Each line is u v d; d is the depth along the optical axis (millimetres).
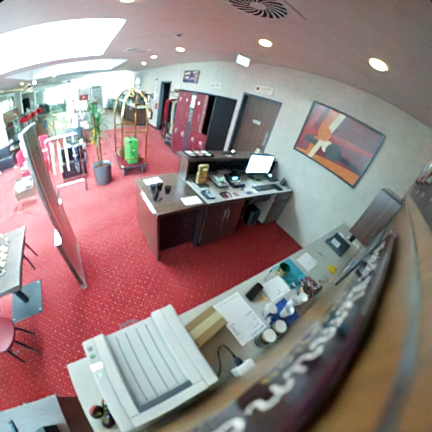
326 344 241
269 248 2932
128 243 2351
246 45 1426
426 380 59
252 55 1810
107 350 576
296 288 1321
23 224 2044
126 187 3189
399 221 708
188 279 2219
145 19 806
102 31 1561
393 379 92
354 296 347
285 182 2896
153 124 6406
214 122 3180
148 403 497
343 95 1549
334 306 443
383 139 1430
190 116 3521
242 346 956
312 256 1623
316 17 431
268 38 1043
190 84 3777
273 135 2761
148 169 3823
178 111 3819
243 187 2373
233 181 2435
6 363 939
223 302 1116
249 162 2418
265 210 3023
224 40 1389
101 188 3026
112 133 5453
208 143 3532
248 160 2558
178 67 3806
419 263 206
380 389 96
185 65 3557
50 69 2990
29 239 1925
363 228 1382
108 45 1527
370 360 148
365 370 140
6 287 870
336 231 2104
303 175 2650
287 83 2058
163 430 421
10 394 778
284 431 107
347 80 1300
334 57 904
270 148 2931
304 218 2939
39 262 1779
